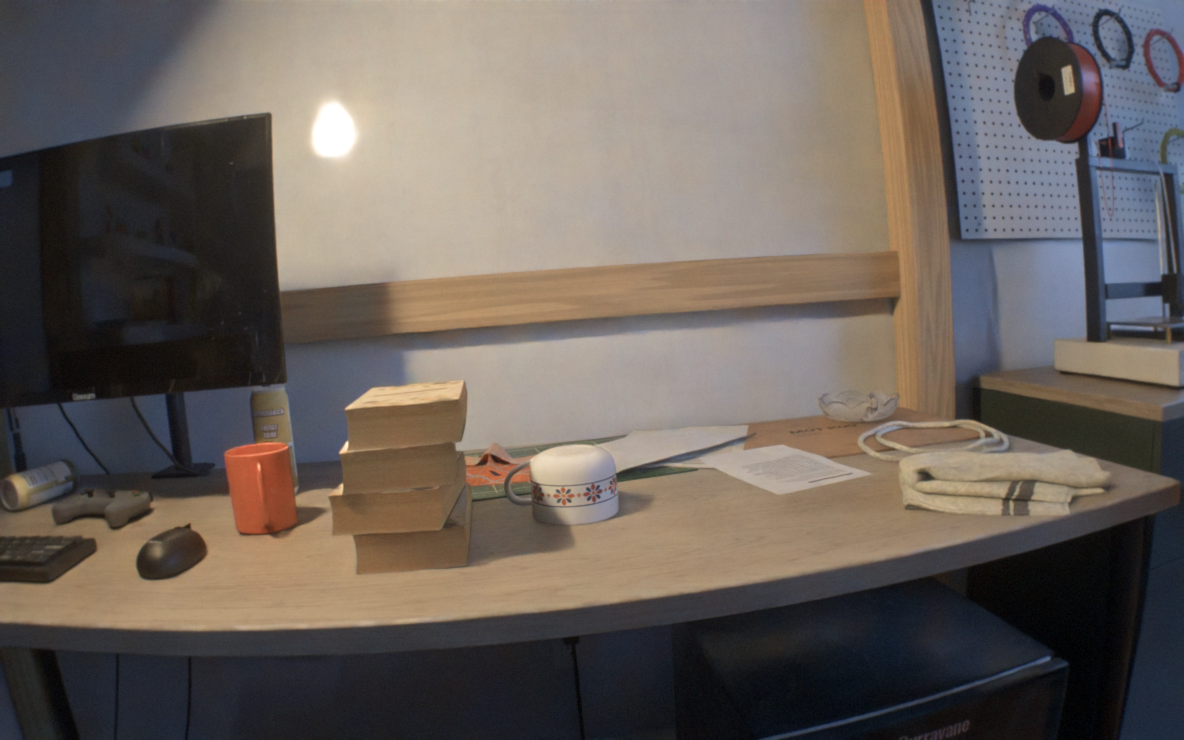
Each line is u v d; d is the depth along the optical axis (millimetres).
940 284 1283
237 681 1253
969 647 855
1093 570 1030
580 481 780
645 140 1287
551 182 1271
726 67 1298
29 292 817
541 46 1251
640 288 1261
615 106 1276
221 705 1251
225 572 664
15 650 1094
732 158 1310
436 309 1218
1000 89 1353
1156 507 653
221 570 670
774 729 747
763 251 1330
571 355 1296
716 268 1276
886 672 834
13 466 1163
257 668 1257
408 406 655
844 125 1335
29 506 895
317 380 1240
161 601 581
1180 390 965
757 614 1058
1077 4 1372
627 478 963
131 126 1159
